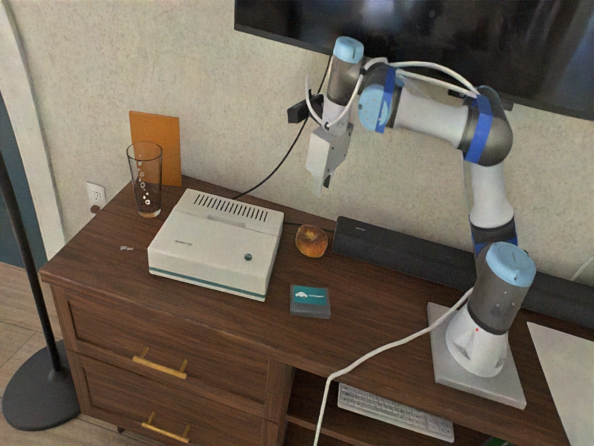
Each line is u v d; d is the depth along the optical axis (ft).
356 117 3.371
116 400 3.396
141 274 2.895
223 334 2.648
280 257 3.275
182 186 3.795
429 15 2.703
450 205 3.539
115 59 3.627
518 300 2.422
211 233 3.018
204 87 3.556
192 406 3.156
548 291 3.177
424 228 3.694
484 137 2.169
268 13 2.924
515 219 3.465
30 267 3.500
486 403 2.573
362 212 3.760
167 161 3.654
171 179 3.742
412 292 3.231
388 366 2.656
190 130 3.780
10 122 4.218
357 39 2.868
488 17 2.634
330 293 3.063
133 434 3.973
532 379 2.780
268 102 3.484
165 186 3.749
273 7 2.898
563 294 3.176
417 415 3.228
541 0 2.539
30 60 3.829
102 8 3.443
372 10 2.765
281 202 3.910
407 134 3.341
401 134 3.352
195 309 2.739
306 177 3.726
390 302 3.103
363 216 3.777
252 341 2.623
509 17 2.609
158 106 3.742
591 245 3.423
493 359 2.597
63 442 3.830
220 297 2.853
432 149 3.352
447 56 2.790
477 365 2.617
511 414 2.543
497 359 2.605
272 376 2.788
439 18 2.698
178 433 3.411
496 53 2.716
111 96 3.806
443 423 3.214
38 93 3.973
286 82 3.371
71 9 3.512
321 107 2.950
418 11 2.707
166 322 2.717
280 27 2.948
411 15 2.727
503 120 2.138
